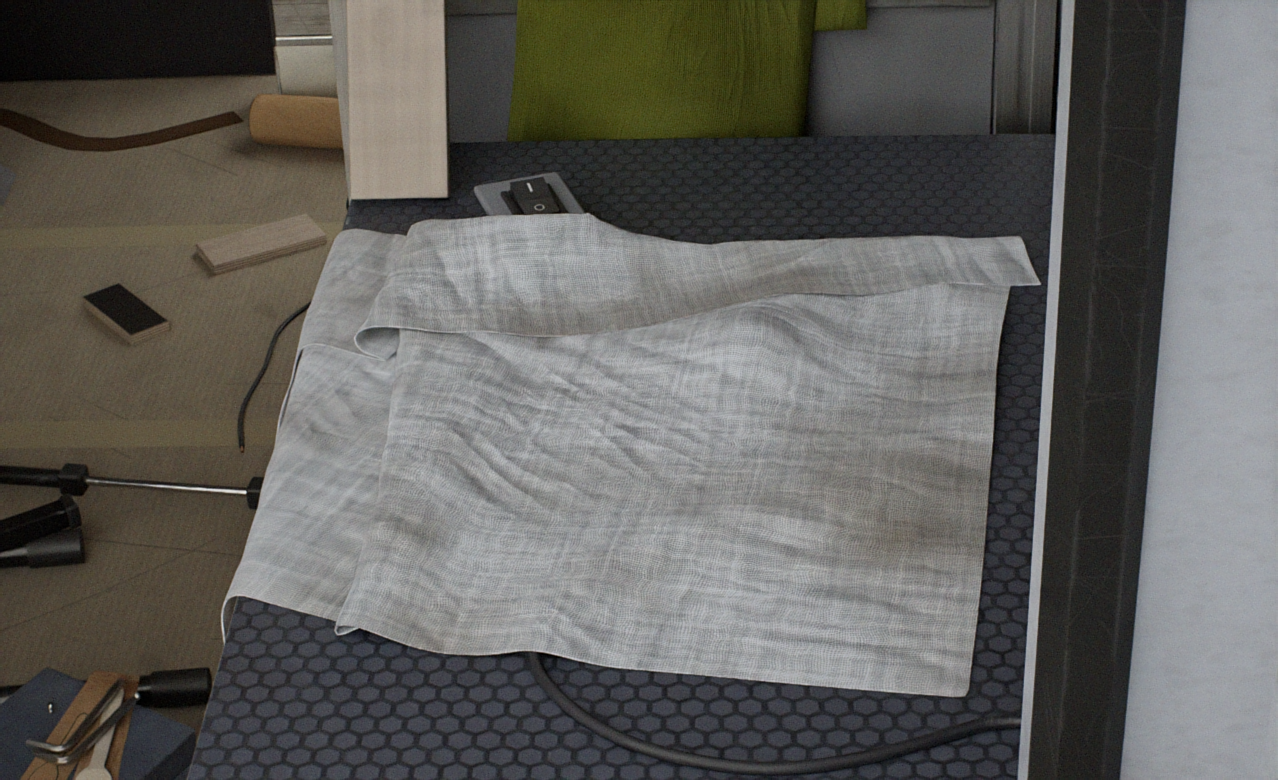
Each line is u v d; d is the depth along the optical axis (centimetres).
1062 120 59.9
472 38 135.9
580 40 129.9
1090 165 53.8
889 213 124.1
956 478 103.3
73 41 310.4
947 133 138.1
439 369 110.6
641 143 131.7
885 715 90.7
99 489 232.1
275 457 106.7
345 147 137.5
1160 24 51.7
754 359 110.3
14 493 232.0
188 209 280.6
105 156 293.2
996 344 111.6
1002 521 101.0
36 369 251.4
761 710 91.2
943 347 112.4
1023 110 135.8
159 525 226.7
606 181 128.1
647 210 125.2
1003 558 98.8
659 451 106.0
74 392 247.3
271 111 290.1
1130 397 56.6
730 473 104.4
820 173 128.1
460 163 130.4
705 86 131.5
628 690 92.4
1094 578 59.3
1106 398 56.6
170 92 308.1
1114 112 52.8
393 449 105.0
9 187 283.3
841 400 109.0
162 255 271.4
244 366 250.5
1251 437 59.2
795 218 123.9
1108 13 51.7
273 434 239.3
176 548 223.5
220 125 298.9
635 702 91.8
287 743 90.4
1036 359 111.7
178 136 296.7
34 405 245.4
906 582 97.4
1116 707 61.8
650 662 93.6
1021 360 111.7
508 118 138.4
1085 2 52.3
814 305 115.1
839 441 106.2
